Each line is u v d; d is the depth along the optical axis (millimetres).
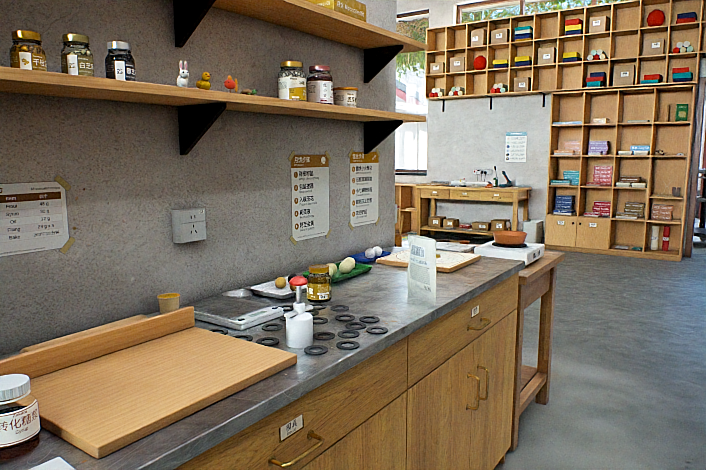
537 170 7519
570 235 6978
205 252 1544
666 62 6232
